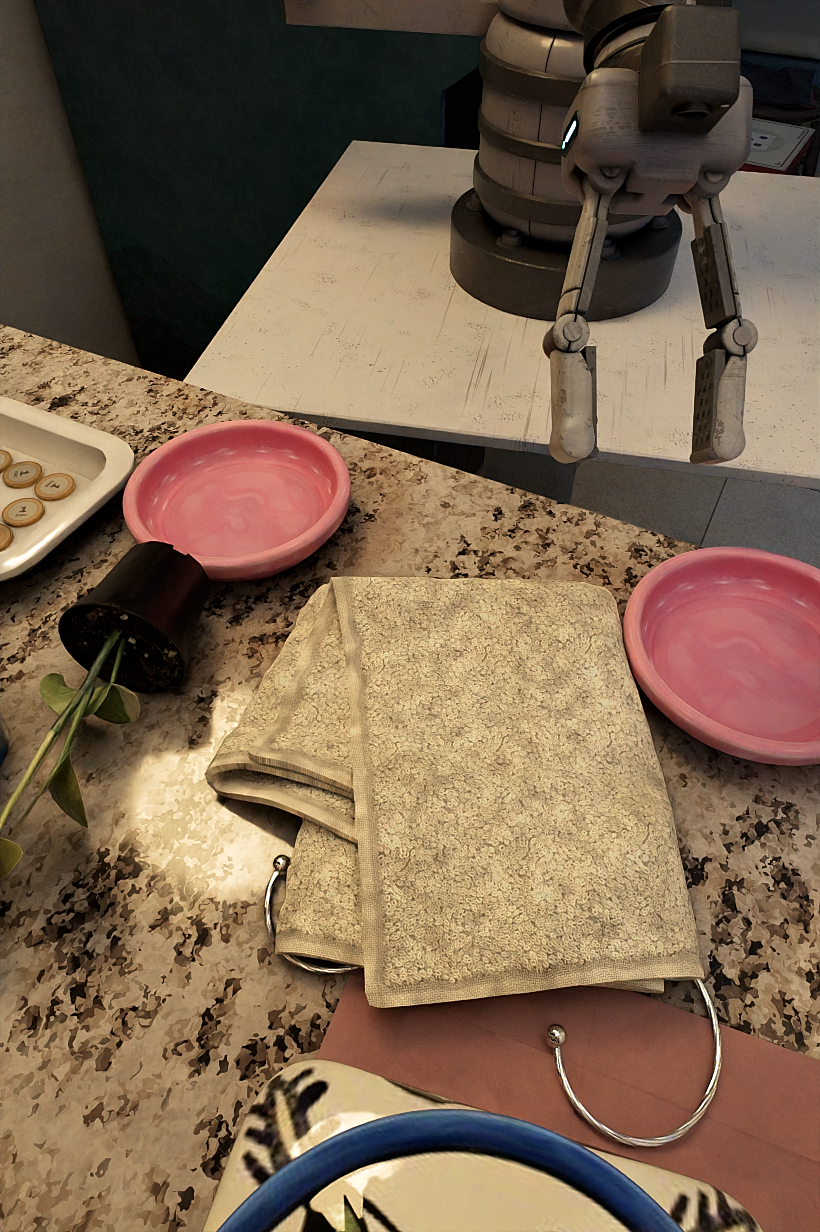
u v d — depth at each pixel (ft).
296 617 1.367
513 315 2.243
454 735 1.101
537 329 2.195
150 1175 0.854
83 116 4.505
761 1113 0.890
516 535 1.501
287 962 0.997
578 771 1.068
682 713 1.126
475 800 1.023
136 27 3.992
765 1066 0.921
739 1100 0.898
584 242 0.839
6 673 1.288
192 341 5.350
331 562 1.453
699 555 1.328
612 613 1.220
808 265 2.444
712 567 1.344
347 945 0.968
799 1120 0.886
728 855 1.090
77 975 0.986
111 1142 0.873
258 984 0.980
